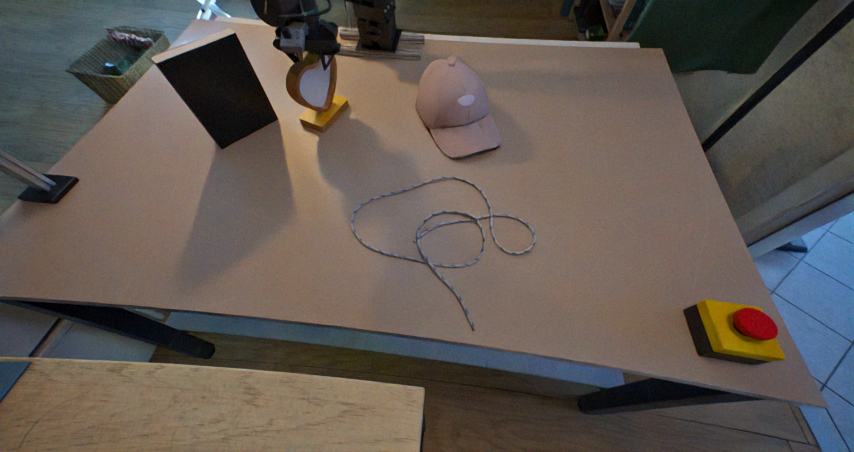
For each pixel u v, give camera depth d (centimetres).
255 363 121.4
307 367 120.3
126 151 78.2
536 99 87.1
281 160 76.6
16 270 63.3
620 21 162.8
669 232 65.9
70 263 63.7
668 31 115.8
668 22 113.5
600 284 60.3
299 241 65.4
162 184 73.1
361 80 92.0
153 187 72.7
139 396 36.6
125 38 184.7
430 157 76.8
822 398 52.0
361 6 87.7
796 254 143.1
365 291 59.8
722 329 51.3
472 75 75.0
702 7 111.7
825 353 123.9
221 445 34.2
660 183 72.2
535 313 57.6
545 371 97.8
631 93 87.6
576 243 64.7
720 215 67.9
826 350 124.4
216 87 69.7
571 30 232.4
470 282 60.6
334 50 71.4
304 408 35.5
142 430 35.1
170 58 61.9
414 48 99.7
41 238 66.6
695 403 70.3
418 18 243.7
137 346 115.9
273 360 121.8
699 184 71.9
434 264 61.9
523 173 74.0
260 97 77.3
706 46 119.9
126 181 73.6
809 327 128.2
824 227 149.6
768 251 134.8
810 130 111.5
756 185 125.9
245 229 67.0
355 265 62.5
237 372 37.5
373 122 83.1
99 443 34.7
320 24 67.4
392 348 101.1
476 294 59.4
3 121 186.5
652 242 64.8
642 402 80.7
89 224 68.0
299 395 36.2
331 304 58.7
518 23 238.4
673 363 53.8
